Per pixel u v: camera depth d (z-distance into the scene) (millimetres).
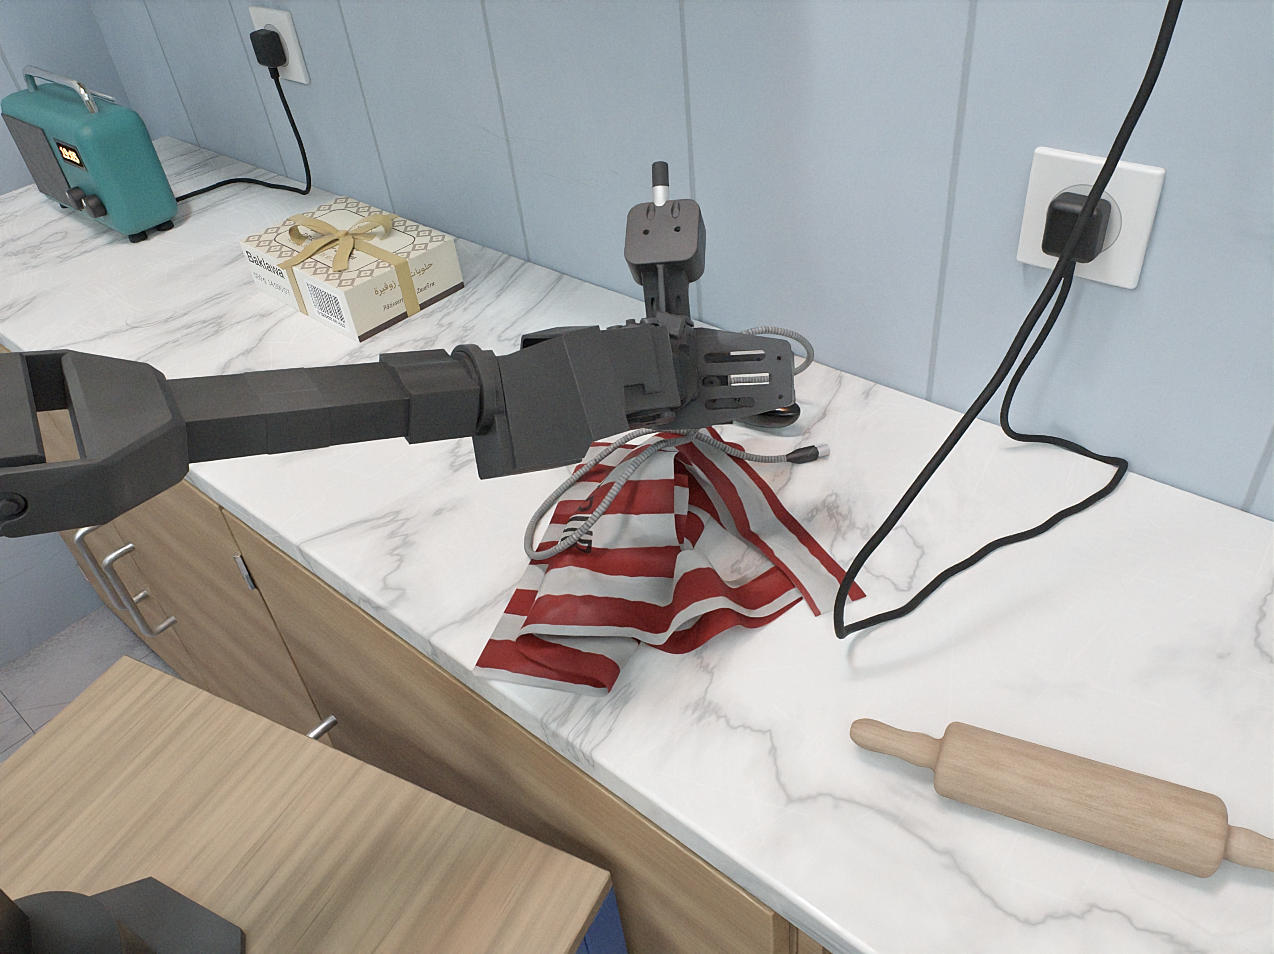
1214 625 627
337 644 852
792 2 731
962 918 498
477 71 1007
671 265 604
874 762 573
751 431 830
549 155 1002
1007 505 731
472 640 676
